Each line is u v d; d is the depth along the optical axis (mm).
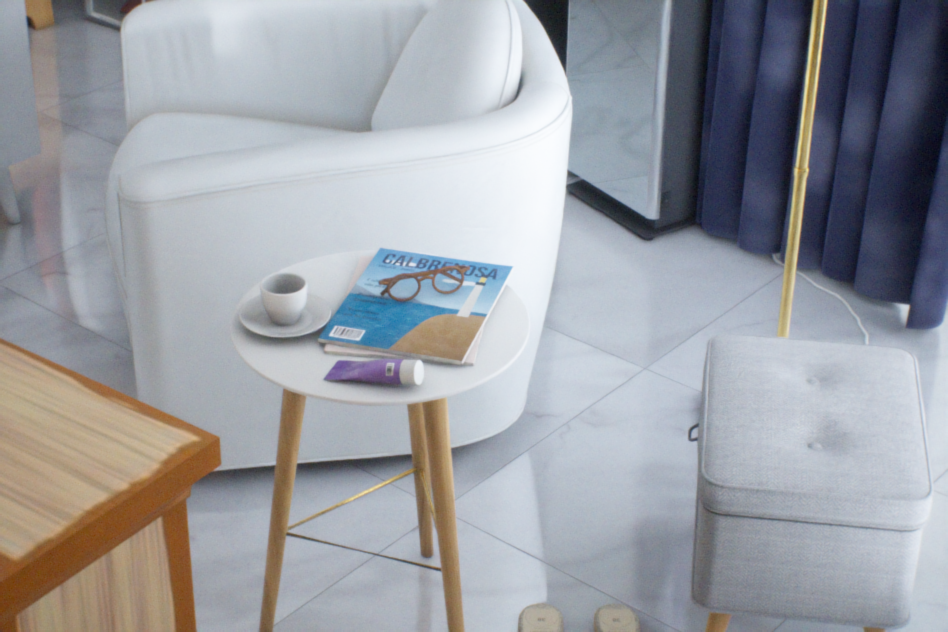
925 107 3635
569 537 3195
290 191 2960
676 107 4000
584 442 3443
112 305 3850
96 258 4021
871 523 2701
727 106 3936
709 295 3917
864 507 2685
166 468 1645
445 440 2681
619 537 3197
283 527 2848
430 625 2992
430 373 2589
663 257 4057
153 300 3022
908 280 3825
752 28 3827
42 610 1598
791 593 2788
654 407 3547
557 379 3627
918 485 2699
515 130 3030
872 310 3871
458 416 3301
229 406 3182
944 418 3527
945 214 3637
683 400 3569
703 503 2740
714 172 4031
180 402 3156
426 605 3035
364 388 2554
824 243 3947
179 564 1739
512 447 3426
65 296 3879
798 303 3892
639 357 3701
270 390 3175
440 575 3102
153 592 1719
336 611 3019
